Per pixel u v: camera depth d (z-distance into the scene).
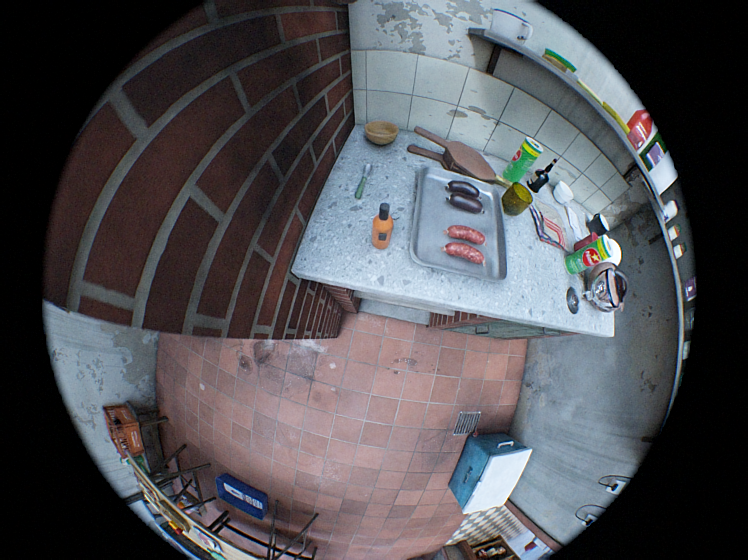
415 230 0.409
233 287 0.243
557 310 0.384
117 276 0.067
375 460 0.999
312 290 0.606
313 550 0.579
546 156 0.423
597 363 0.493
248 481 0.872
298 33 0.120
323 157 0.432
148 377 0.971
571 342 0.749
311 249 0.431
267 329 0.363
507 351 1.193
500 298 0.397
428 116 0.484
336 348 1.225
